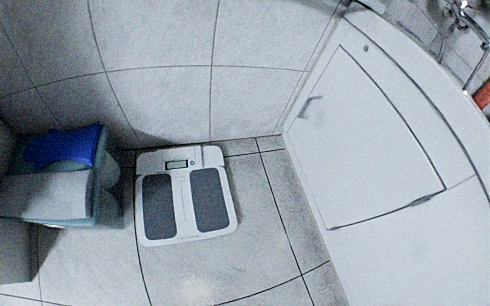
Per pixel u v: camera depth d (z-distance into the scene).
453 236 0.166
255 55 0.378
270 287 0.385
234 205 0.504
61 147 0.219
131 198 0.387
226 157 0.592
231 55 0.355
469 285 0.110
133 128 0.404
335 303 0.390
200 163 0.514
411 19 0.396
